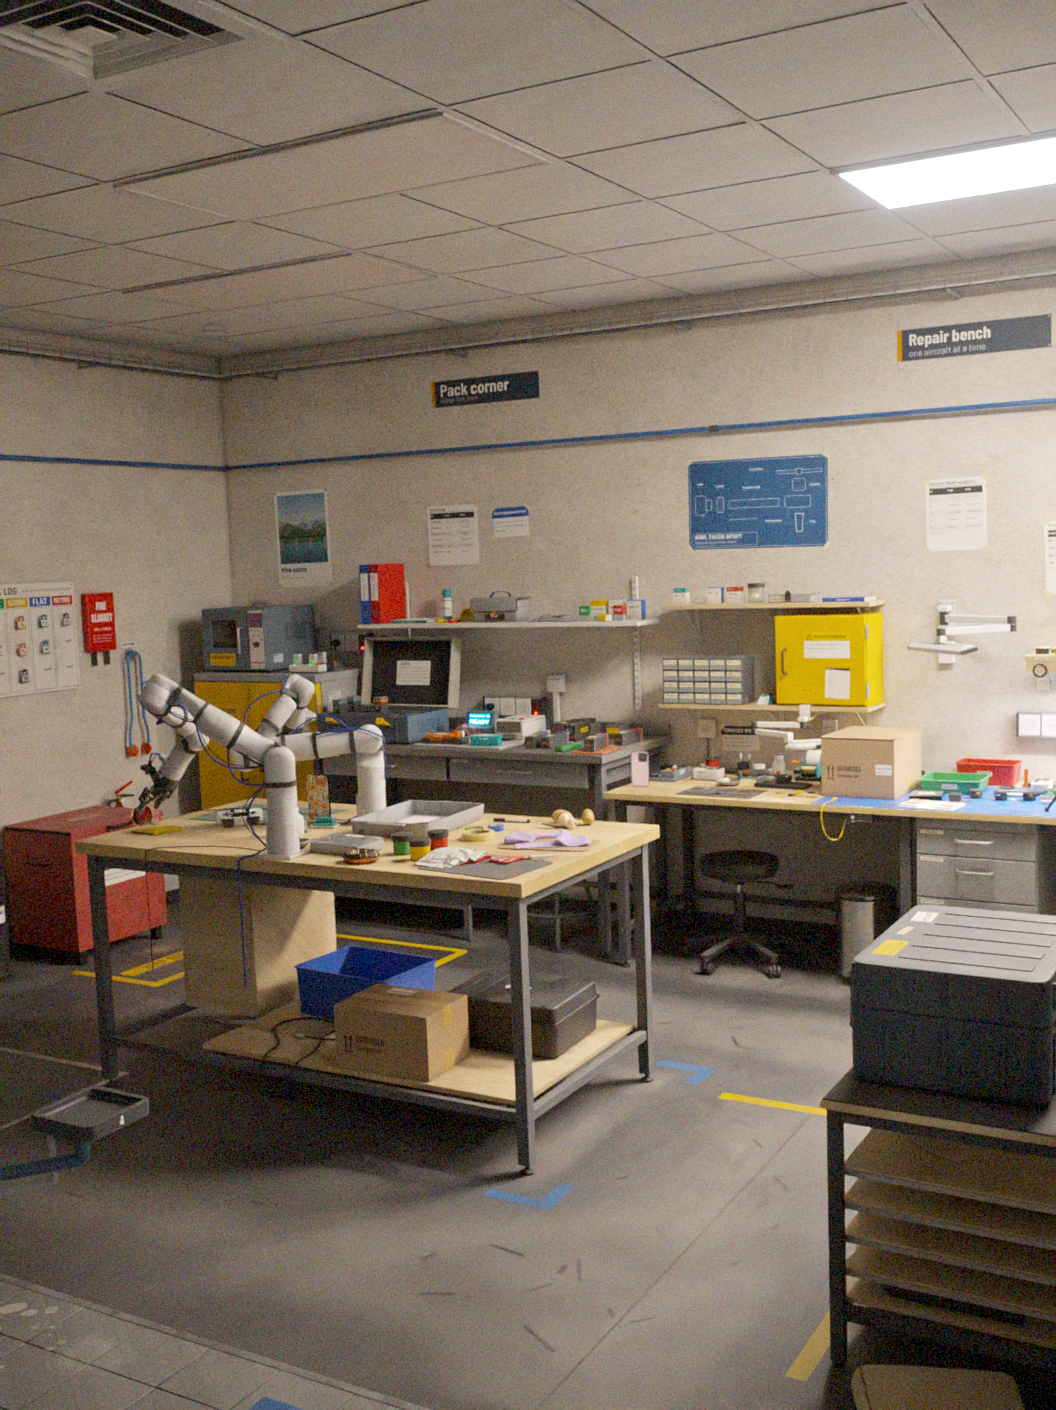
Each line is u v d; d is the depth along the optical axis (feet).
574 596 22.650
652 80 11.480
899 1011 9.969
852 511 20.299
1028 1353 9.438
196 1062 16.858
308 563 25.192
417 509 23.939
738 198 15.433
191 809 25.336
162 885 22.496
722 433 21.133
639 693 22.211
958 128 13.113
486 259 18.103
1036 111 12.680
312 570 25.165
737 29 10.411
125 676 23.917
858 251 18.442
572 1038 14.938
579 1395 9.898
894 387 19.819
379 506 24.314
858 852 20.799
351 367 24.288
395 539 24.225
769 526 20.928
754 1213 12.513
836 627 19.738
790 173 14.480
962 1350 10.278
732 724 21.556
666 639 21.942
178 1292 11.509
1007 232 17.629
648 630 22.076
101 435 23.358
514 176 14.219
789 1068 15.965
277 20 9.918
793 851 21.294
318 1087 15.909
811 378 20.383
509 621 22.515
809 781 20.117
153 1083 16.219
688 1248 11.929
